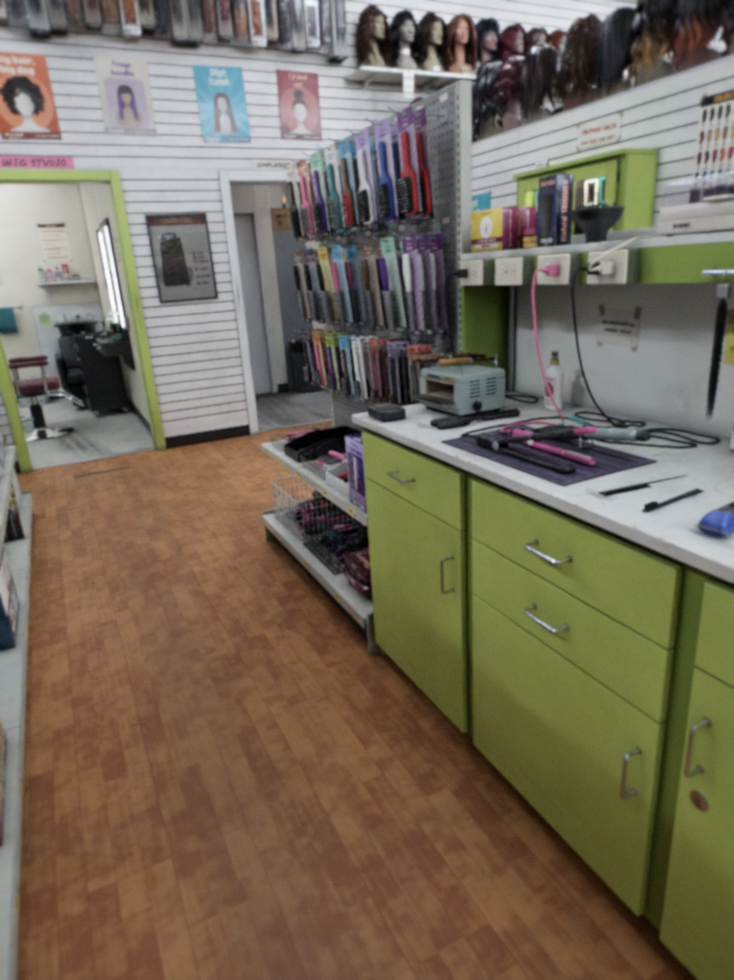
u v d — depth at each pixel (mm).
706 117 3025
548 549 1286
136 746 1934
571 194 1716
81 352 6568
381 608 2134
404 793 1700
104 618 2690
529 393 2139
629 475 1306
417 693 2095
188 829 1630
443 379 1889
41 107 4355
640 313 1678
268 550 3255
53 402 7875
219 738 1946
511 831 1567
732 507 1020
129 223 4782
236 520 3683
